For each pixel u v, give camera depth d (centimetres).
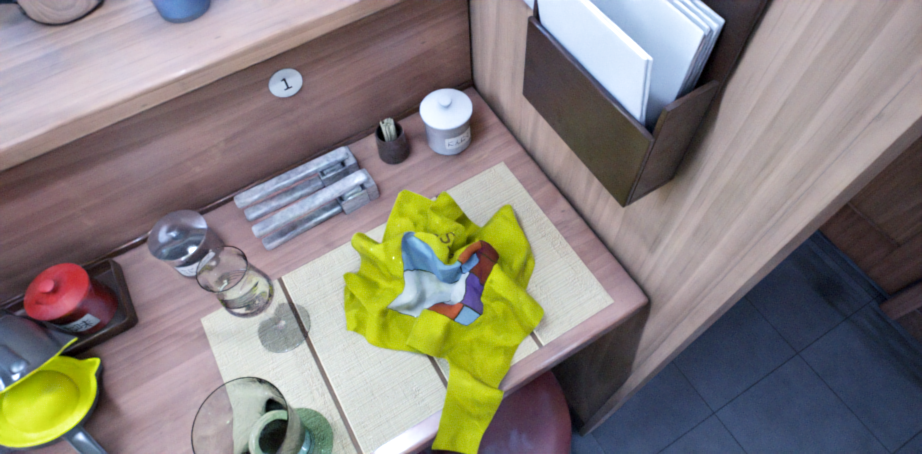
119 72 56.5
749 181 42.8
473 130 80.2
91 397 61.1
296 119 71.3
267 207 73.8
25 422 57.2
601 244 70.4
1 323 54.4
